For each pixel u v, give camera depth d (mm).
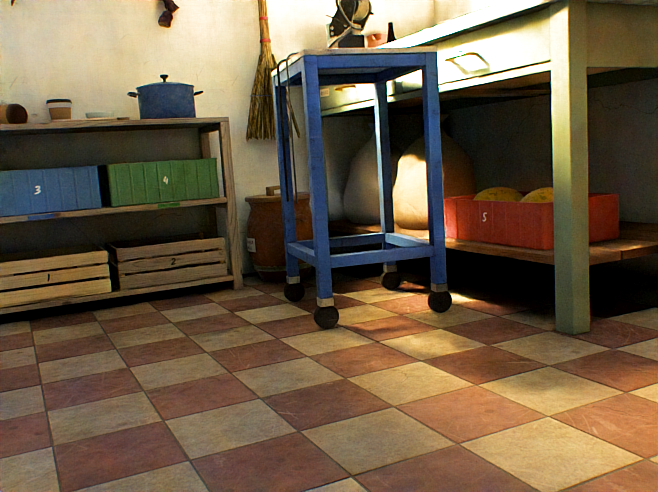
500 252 1864
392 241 2248
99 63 2540
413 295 2229
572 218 1603
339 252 3081
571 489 920
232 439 1162
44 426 1282
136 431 1227
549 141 2618
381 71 2187
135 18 2583
